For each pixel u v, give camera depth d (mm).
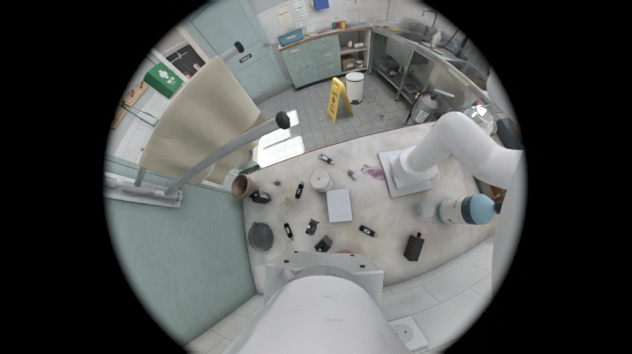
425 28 578
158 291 105
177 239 205
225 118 209
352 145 467
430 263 275
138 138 377
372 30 965
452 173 327
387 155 410
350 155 458
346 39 1353
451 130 137
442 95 603
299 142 1642
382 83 1623
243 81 1679
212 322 174
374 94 1586
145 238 127
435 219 312
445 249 271
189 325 119
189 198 278
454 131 133
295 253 146
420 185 350
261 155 1680
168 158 153
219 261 309
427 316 126
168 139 138
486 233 219
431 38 609
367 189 408
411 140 408
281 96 2126
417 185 353
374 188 403
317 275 61
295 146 1640
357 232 378
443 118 148
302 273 67
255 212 495
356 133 1468
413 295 208
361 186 417
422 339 83
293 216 448
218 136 214
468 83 395
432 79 700
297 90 2009
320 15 946
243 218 506
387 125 1389
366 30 1052
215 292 240
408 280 279
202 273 234
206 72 118
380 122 1426
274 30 1071
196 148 200
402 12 643
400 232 339
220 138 220
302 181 478
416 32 701
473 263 174
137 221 119
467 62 411
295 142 1660
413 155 273
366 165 432
